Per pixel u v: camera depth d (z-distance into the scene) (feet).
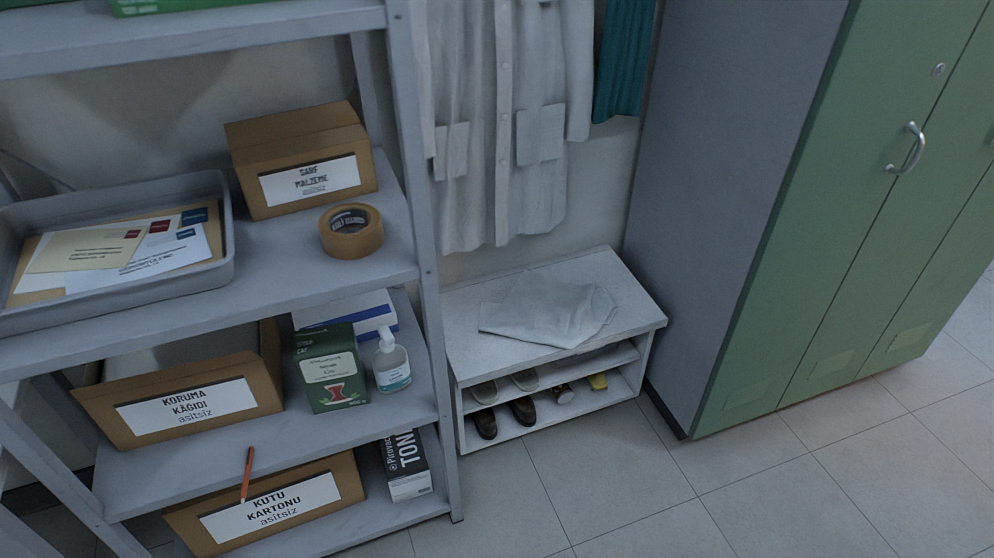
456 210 4.846
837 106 3.452
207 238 3.469
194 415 4.036
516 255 5.749
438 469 5.479
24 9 2.362
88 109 3.636
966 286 5.738
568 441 6.060
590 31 4.096
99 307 3.011
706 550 5.255
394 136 4.483
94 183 3.926
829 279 4.706
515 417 6.028
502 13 3.804
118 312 3.081
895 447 5.992
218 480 3.901
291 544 4.983
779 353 5.224
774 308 4.688
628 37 4.397
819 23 3.267
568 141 4.853
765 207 4.013
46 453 3.280
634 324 5.275
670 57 4.585
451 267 5.545
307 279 3.257
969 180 4.504
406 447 5.186
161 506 3.842
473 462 5.892
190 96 3.796
